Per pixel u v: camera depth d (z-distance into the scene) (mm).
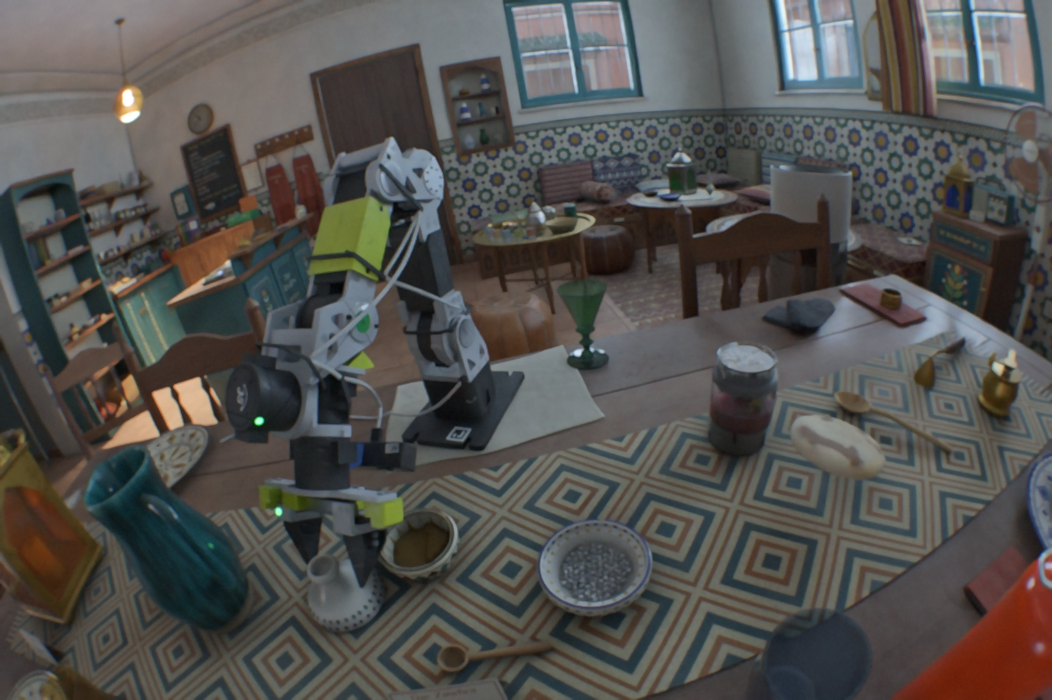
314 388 335
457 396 580
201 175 3182
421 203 468
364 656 310
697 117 3787
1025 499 265
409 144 3529
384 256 3967
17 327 1535
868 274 1972
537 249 3536
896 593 262
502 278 2716
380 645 320
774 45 2713
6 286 1412
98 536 435
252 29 2665
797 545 341
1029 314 1295
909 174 1948
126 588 354
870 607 262
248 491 528
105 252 2533
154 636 300
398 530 418
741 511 394
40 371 1736
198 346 750
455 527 403
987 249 1247
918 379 486
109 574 370
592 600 332
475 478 506
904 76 1523
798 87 2706
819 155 2736
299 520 368
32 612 252
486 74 3473
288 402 316
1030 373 420
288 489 349
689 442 499
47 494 320
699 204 2559
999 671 86
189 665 278
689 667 269
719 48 3422
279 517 364
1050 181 743
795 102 2765
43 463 1992
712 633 291
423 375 593
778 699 172
